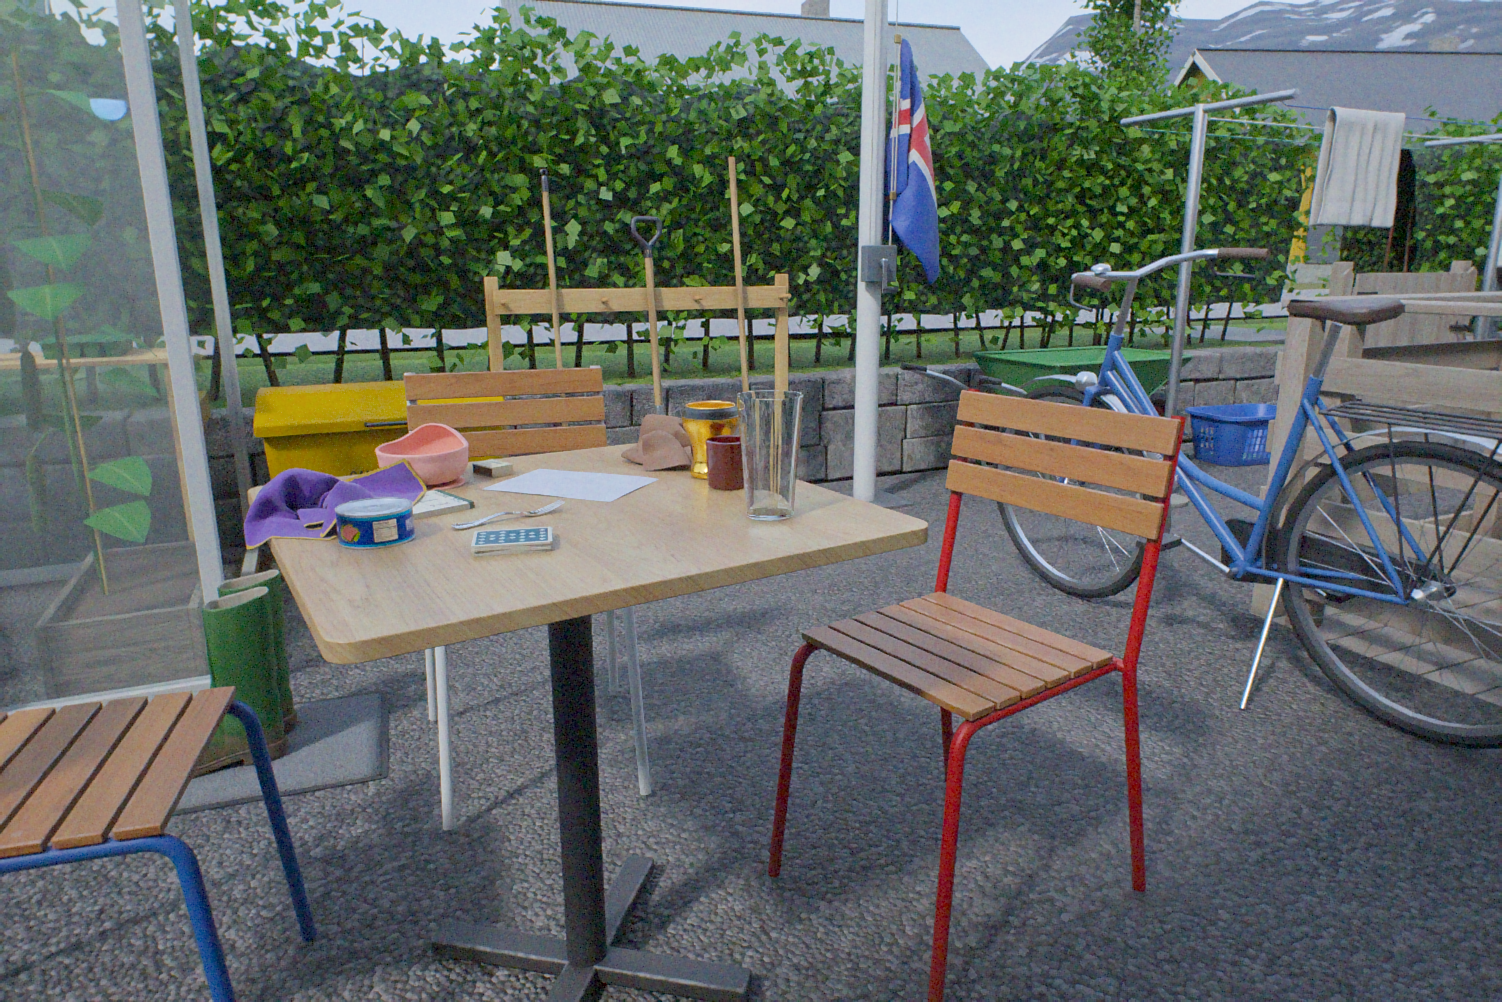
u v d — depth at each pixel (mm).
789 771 1613
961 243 5055
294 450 3071
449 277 3935
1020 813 1865
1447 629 2404
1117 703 2326
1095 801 1905
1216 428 4964
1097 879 1665
